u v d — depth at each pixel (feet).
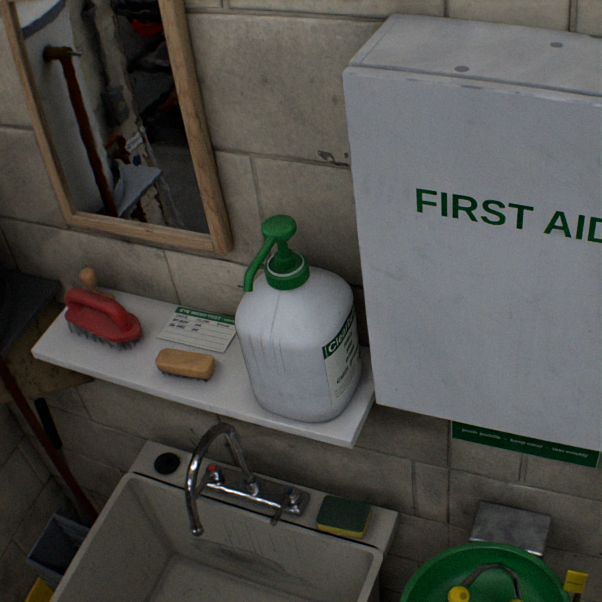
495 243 2.486
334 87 2.846
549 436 3.080
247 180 3.297
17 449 6.023
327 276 3.282
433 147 2.303
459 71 2.191
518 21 2.459
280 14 2.700
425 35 2.397
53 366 4.495
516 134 2.189
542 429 3.062
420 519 4.858
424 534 4.985
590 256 2.407
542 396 2.925
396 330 2.911
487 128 2.204
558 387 2.864
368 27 2.632
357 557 4.582
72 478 4.548
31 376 4.286
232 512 4.708
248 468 4.579
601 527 4.334
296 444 4.669
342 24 2.652
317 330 3.106
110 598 4.697
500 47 2.320
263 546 4.890
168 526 5.197
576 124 2.108
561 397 2.897
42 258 4.196
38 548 5.682
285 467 4.915
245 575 5.315
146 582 5.146
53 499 6.614
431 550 5.119
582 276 2.471
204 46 2.876
